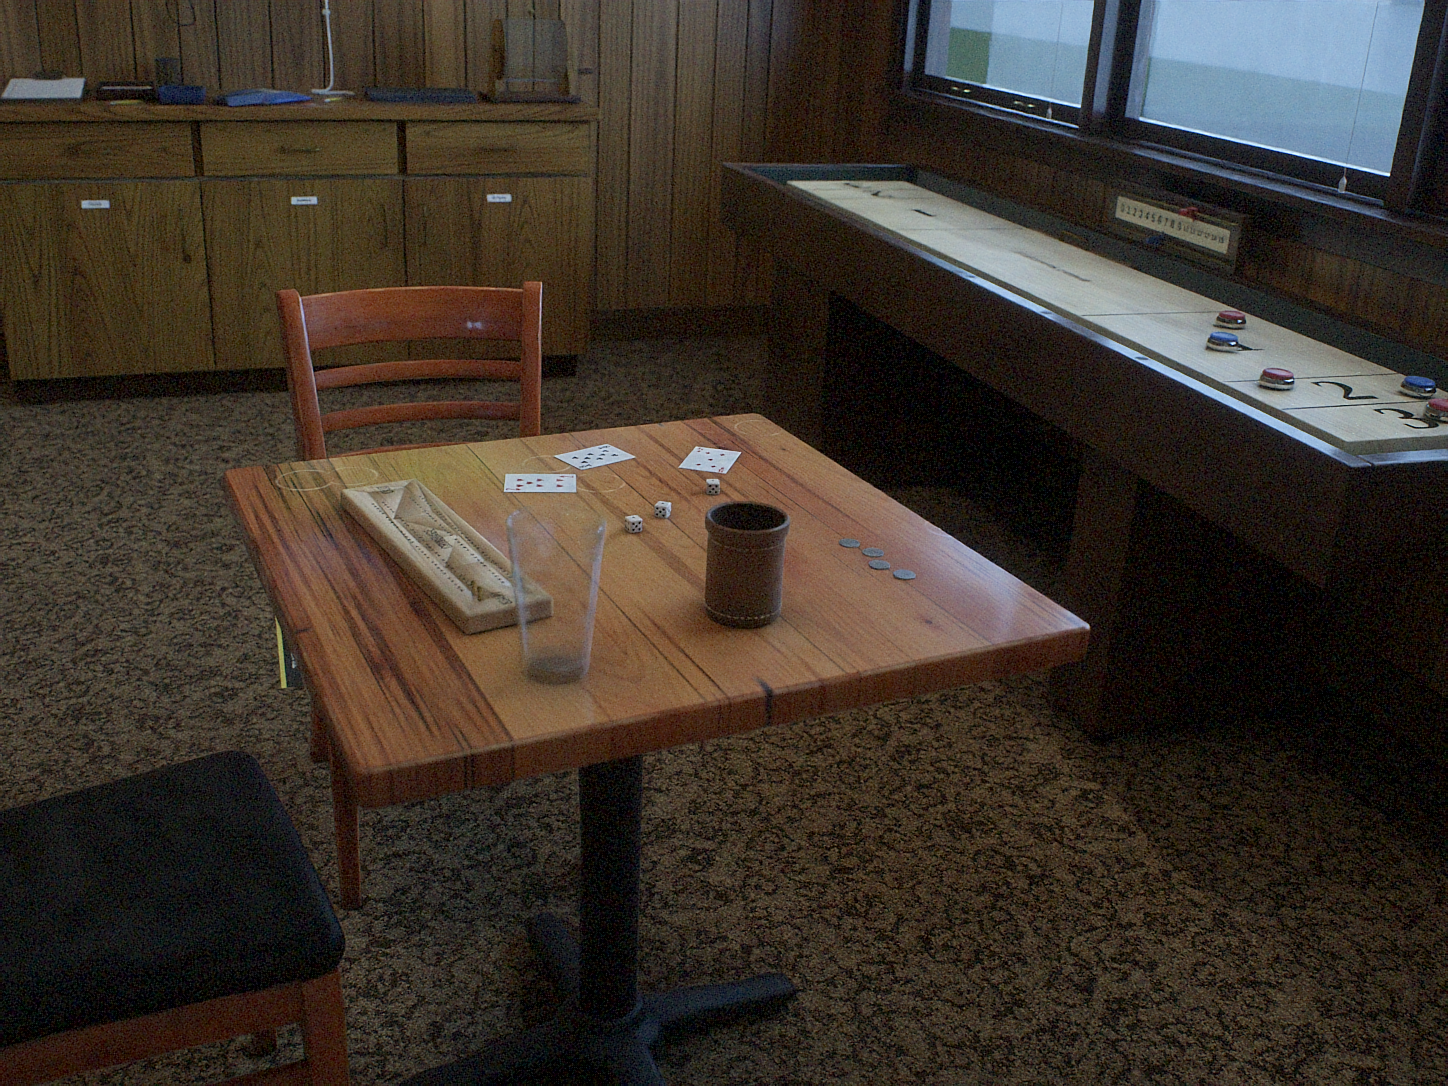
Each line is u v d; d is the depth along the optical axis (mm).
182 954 1352
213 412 4337
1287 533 2024
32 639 2920
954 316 2941
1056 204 3890
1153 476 2325
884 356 3813
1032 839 2427
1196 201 3164
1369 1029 2013
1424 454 1959
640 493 1757
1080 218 3653
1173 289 3039
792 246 3780
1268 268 3093
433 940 2109
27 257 4120
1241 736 2786
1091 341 2467
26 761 2495
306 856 1524
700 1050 1924
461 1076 1796
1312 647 2804
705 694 1294
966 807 2510
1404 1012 2049
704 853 2347
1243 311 3026
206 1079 1825
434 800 2452
